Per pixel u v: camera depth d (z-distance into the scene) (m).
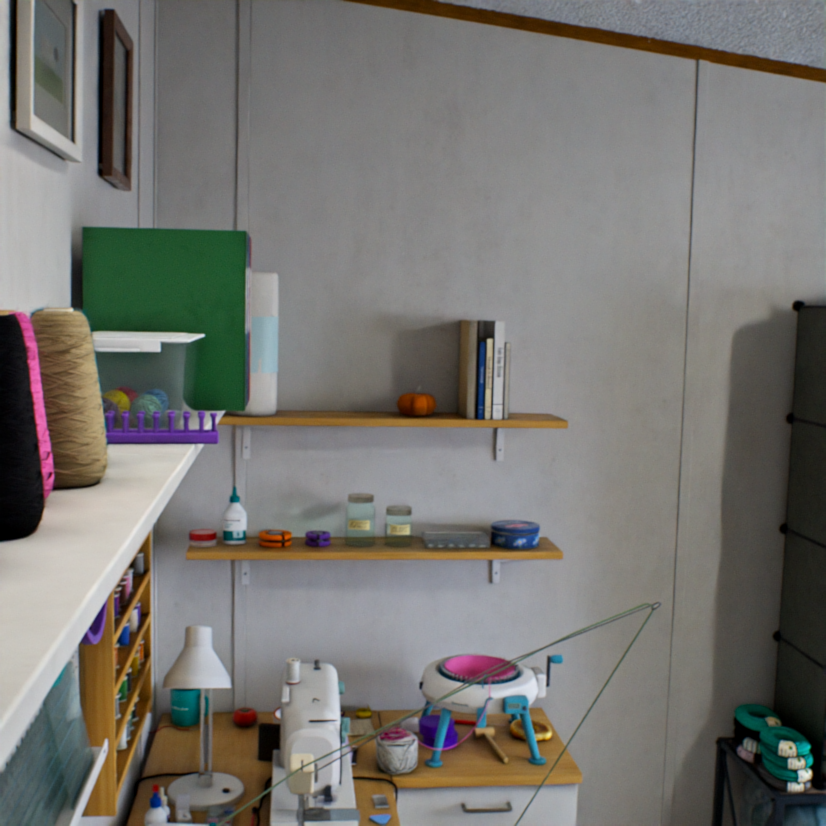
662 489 3.035
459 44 2.854
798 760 2.730
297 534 2.943
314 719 2.153
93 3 1.915
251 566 2.939
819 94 2.966
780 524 3.082
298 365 2.897
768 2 2.483
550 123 2.900
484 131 2.884
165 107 2.794
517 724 2.837
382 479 2.951
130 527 0.873
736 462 3.049
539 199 2.917
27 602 0.651
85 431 1.039
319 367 2.903
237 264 1.785
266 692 2.978
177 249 1.773
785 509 3.079
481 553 2.805
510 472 2.985
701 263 2.981
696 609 3.082
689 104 2.932
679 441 3.026
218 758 2.650
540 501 3.002
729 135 2.952
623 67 2.904
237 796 2.418
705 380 3.016
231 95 2.808
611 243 2.949
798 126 2.970
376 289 2.897
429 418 2.777
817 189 2.993
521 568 3.016
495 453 2.976
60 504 0.962
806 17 2.550
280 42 2.807
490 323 2.827
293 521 2.938
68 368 1.032
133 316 1.777
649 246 2.961
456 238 2.905
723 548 3.071
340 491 2.943
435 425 2.759
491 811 2.575
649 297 2.975
